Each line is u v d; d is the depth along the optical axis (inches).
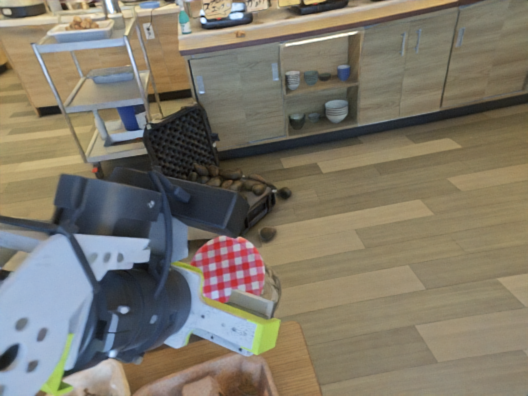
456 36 104.67
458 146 104.98
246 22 95.07
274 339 12.69
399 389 53.84
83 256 8.39
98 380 25.95
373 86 107.44
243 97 103.78
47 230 8.09
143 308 10.93
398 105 111.67
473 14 102.67
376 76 106.15
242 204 11.73
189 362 27.13
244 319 12.08
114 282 10.15
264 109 106.45
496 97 115.78
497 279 67.59
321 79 109.79
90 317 9.53
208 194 11.70
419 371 55.61
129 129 118.59
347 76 107.08
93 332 9.52
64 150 129.29
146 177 12.84
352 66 109.39
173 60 151.88
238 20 94.50
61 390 9.45
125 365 27.60
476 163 97.31
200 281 13.06
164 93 159.89
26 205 103.15
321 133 114.24
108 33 94.63
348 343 59.82
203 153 93.25
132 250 9.74
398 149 107.36
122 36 93.71
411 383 54.37
